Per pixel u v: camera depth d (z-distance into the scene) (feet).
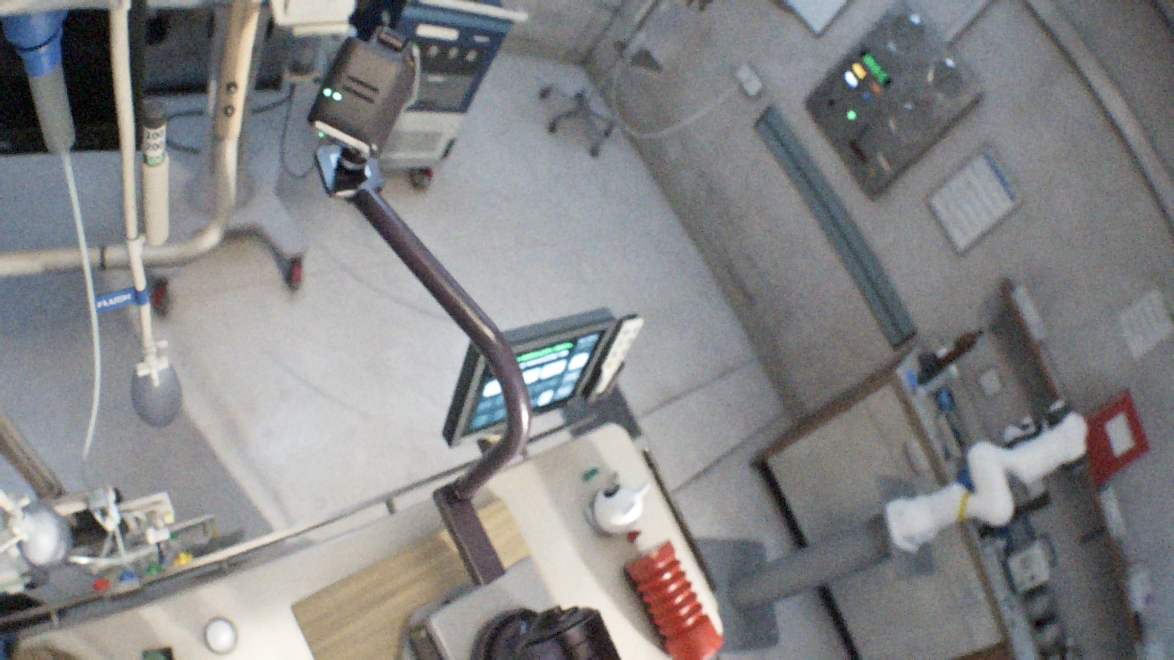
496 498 2.997
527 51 11.121
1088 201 5.378
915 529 4.769
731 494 7.981
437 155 7.084
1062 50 5.180
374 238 6.668
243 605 1.985
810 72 8.450
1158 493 4.749
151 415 1.159
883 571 6.957
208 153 4.427
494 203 8.241
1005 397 6.810
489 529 2.821
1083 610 5.711
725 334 9.994
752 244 9.982
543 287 7.928
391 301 6.371
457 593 2.402
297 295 5.679
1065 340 5.954
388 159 6.665
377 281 6.391
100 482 3.560
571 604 2.905
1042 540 6.376
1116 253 5.143
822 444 7.557
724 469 8.167
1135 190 4.743
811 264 9.151
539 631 1.632
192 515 3.992
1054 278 5.988
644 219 10.374
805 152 8.847
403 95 1.226
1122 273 5.104
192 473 4.162
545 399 3.181
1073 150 5.418
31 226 3.930
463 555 2.133
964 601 5.974
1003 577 5.966
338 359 5.621
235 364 4.899
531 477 3.191
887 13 7.057
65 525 0.898
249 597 2.019
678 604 2.952
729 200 10.185
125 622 1.617
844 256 8.591
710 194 10.478
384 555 2.489
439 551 2.607
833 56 8.069
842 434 7.293
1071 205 5.604
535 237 8.371
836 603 7.670
